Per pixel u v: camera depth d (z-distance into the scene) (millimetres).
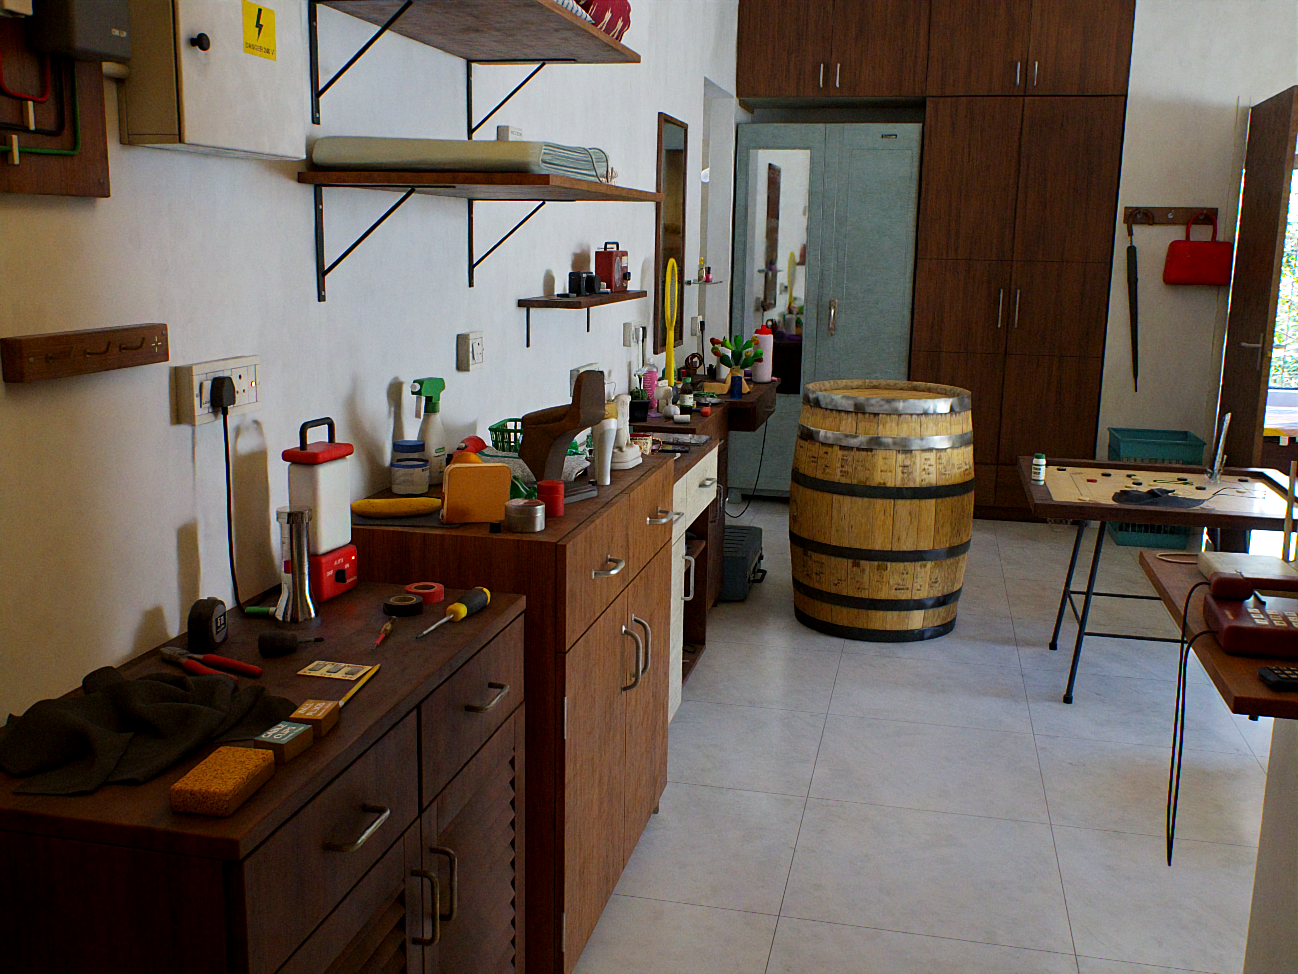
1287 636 1512
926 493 4390
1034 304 6269
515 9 2173
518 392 3321
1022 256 6239
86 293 1610
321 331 2233
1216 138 5970
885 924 2658
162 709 1460
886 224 6372
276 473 2109
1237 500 3918
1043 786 3349
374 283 2431
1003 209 6218
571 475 2581
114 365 1626
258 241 2008
